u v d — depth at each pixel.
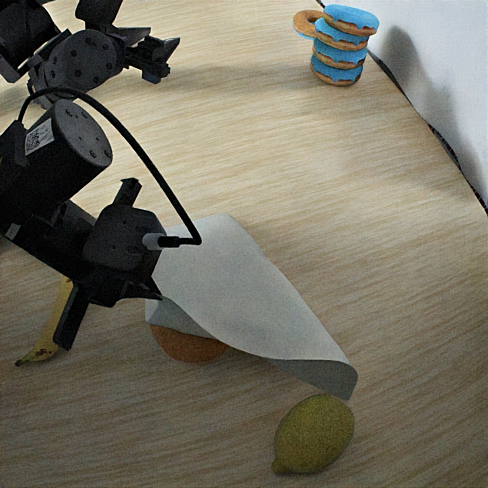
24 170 0.236
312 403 0.378
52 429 0.409
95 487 0.380
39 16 0.322
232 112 0.623
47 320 0.471
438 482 0.379
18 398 0.423
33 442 0.399
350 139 0.601
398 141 0.602
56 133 0.227
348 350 0.459
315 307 0.483
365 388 0.438
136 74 0.672
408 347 0.458
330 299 0.487
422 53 0.559
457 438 0.402
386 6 0.597
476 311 0.476
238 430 0.418
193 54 0.695
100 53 0.335
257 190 0.556
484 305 0.480
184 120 0.615
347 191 0.557
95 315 0.476
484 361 0.445
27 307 0.478
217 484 0.389
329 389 0.434
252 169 0.572
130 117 0.621
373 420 0.420
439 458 0.393
